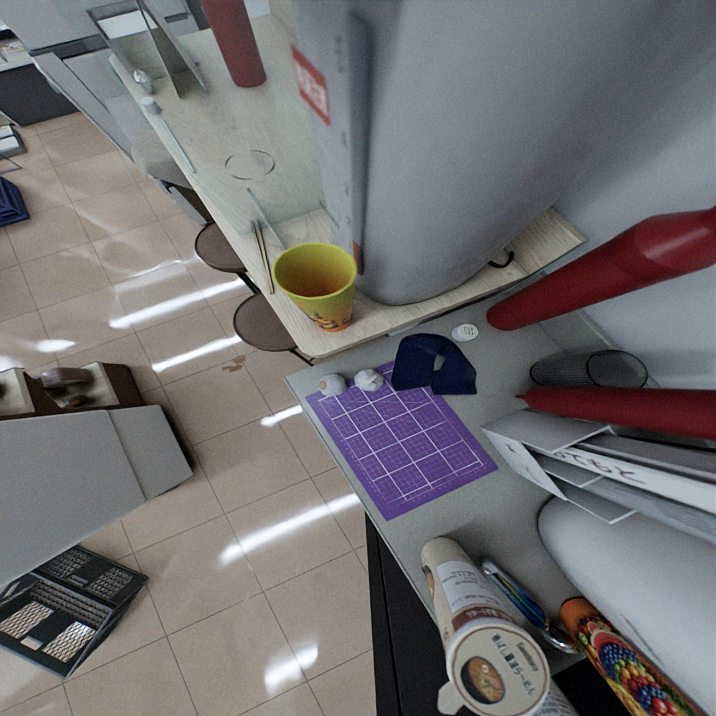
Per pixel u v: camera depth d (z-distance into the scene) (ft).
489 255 0.680
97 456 2.532
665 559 0.581
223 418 3.845
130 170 5.101
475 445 0.968
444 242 0.502
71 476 2.245
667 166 0.548
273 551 3.396
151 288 4.419
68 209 4.868
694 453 0.483
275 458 3.693
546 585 0.859
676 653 0.495
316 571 3.334
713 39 0.249
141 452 3.003
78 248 4.641
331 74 0.316
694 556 0.563
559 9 0.186
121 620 3.218
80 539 2.047
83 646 2.981
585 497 0.692
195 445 3.749
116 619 3.130
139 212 4.835
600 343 0.897
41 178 5.069
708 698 0.464
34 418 2.273
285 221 1.053
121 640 3.167
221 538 3.440
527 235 0.885
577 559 0.717
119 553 3.406
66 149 5.260
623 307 0.793
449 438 0.975
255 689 3.035
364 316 0.941
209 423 3.828
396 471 0.947
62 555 3.259
